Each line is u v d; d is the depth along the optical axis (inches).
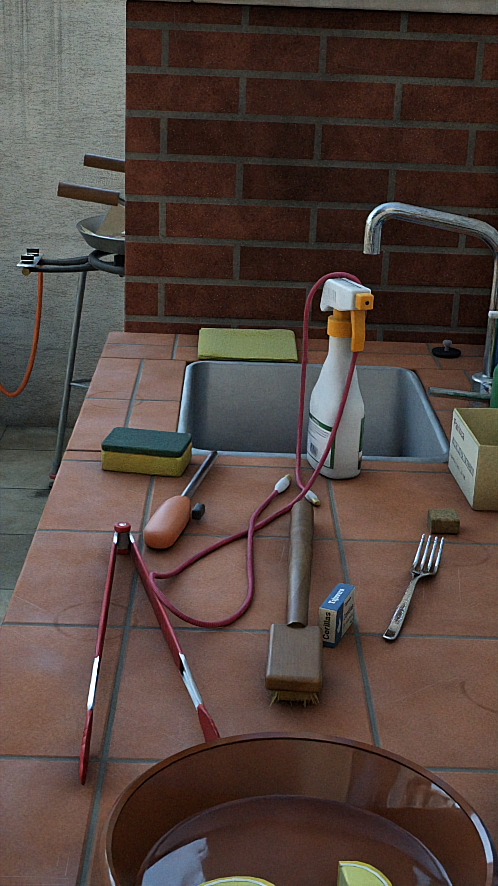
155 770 32.24
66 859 31.59
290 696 38.59
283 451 75.49
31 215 158.88
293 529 48.38
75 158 156.52
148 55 75.66
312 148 77.62
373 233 63.21
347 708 38.75
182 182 78.25
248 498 54.35
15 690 38.98
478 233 63.29
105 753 35.99
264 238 79.49
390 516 53.09
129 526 48.24
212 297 80.75
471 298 80.94
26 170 156.96
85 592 45.41
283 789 33.93
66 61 152.58
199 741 36.75
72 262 140.81
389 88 76.44
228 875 30.79
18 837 32.33
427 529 51.95
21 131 155.34
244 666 40.91
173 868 30.95
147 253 79.74
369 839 32.31
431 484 56.74
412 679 40.55
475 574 48.09
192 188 78.38
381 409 74.65
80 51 152.20
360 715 38.41
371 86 76.39
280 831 32.47
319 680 38.03
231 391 74.18
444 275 80.41
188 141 77.40
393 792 33.10
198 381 73.66
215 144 77.48
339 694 39.51
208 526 51.37
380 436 75.22
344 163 77.95
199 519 51.25
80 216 158.98
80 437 60.76
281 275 80.31
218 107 76.73
